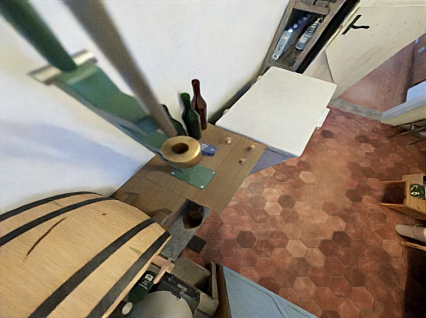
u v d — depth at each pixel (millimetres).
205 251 1140
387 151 1657
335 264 1132
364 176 1498
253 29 616
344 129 1786
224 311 656
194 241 1167
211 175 561
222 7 388
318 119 750
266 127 711
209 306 701
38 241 223
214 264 1080
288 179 1452
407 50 2782
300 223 1262
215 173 565
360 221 1289
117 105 128
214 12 376
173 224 743
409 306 1035
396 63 2547
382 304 1032
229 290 766
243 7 463
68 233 242
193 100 584
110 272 223
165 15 279
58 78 99
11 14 63
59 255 215
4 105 186
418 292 1072
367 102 2036
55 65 95
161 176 563
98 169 395
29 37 74
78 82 104
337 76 1351
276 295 944
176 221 736
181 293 632
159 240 310
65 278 201
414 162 1601
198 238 1178
